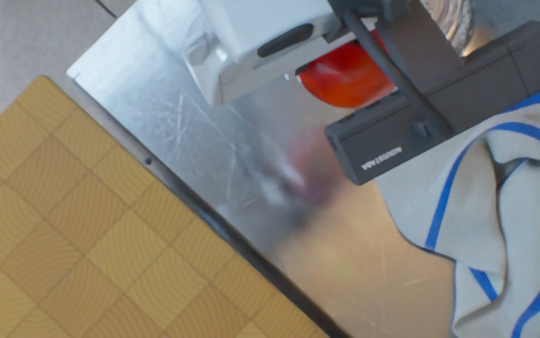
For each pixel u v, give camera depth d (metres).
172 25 1.132
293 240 1.101
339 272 1.097
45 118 1.067
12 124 1.066
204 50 0.775
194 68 0.814
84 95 1.142
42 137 1.065
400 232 1.102
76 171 1.060
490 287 1.076
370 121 0.713
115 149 1.063
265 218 1.104
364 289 1.094
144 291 1.045
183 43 0.769
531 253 1.059
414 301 1.093
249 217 1.104
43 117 1.067
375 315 1.091
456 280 1.083
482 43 1.129
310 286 1.095
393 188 1.106
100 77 1.124
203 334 1.039
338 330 1.108
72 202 1.056
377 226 1.103
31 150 1.063
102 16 2.045
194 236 1.051
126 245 1.050
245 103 1.121
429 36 0.727
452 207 1.070
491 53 0.720
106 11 2.047
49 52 2.035
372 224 1.103
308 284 1.095
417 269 1.097
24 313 1.042
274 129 1.117
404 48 0.726
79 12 2.046
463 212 1.072
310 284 1.095
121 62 1.127
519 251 1.066
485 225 1.074
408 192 1.104
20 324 1.041
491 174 1.082
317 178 1.110
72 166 1.061
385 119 0.714
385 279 1.096
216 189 1.108
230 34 0.724
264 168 1.111
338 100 0.898
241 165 1.112
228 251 1.050
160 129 1.117
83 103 2.022
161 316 1.041
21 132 1.065
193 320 1.041
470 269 1.082
